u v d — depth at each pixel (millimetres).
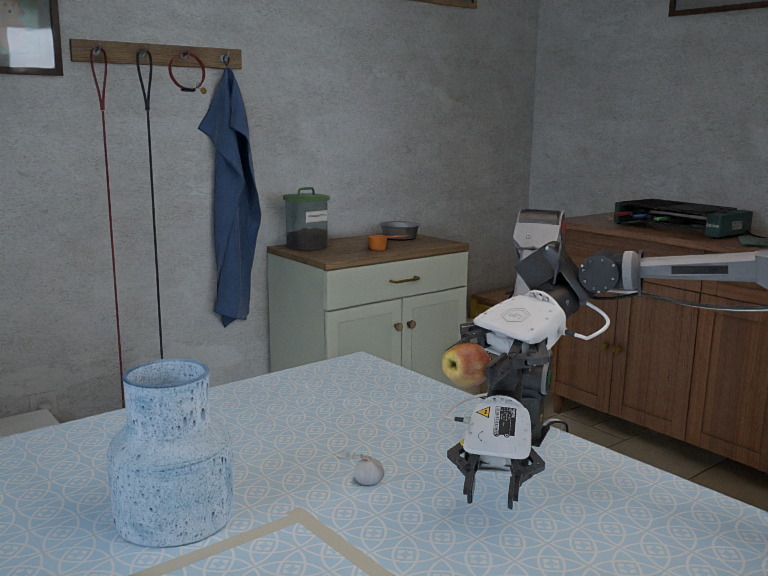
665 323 2854
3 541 1078
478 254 3721
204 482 1066
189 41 2629
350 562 1037
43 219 2438
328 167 3082
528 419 1171
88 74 2443
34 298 2465
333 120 3056
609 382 3085
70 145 2448
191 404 1067
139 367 1122
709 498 1221
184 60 2612
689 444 3085
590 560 1048
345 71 3049
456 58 3402
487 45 3504
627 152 3387
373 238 2867
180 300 2785
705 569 1029
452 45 3373
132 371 1107
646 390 2959
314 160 3034
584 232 3087
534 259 1115
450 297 3035
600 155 3502
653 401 2940
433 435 1449
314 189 2899
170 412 1051
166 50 2567
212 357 2910
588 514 1168
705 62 3049
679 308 2800
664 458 2957
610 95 3418
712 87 3040
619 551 1070
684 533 1118
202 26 2648
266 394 1649
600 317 3087
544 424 1492
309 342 2789
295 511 1168
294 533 1107
